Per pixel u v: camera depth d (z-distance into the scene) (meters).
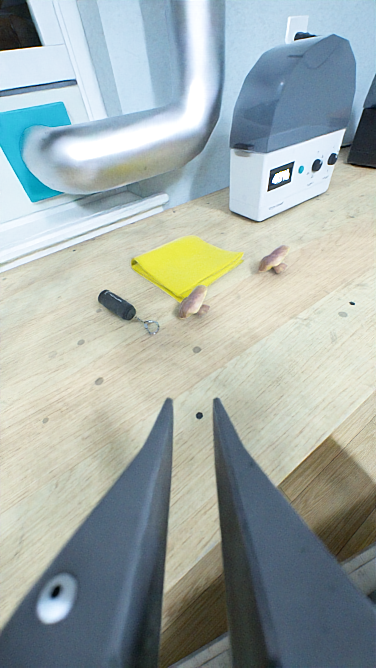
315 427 0.225
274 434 0.224
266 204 0.481
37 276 0.464
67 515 0.199
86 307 0.383
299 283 0.366
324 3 0.556
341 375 0.257
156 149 0.420
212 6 0.349
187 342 0.311
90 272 0.453
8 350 0.337
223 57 0.399
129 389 0.274
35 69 0.432
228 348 0.298
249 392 0.255
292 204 0.527
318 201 0.554
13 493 0.214
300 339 0.295
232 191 0.517
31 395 0.283
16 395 0.285
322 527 0.814
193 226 0.536
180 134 0.428
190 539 0.181
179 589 0.753
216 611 0.713
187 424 0.240
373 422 1.021
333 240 0.436
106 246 0.517
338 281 0.359
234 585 0.062
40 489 0.214
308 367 0.268
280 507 0.056
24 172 0.495
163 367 0.289
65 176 0.400
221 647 0.583
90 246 0.525
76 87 0.476
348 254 0.403
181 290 0.367
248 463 0.068
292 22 0.537
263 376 0.266
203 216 0.566
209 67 0.393
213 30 0.366
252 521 0.053
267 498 0.058
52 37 0.421
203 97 0.416
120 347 0.318
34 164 0.409
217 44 0.380
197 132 0.442
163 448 0.075
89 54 0.454
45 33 0.414
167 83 0.478
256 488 0.061
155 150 0.420
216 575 0.765
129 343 0.321
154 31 0.423
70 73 0.459
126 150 0.396
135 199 0.579
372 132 0.616
